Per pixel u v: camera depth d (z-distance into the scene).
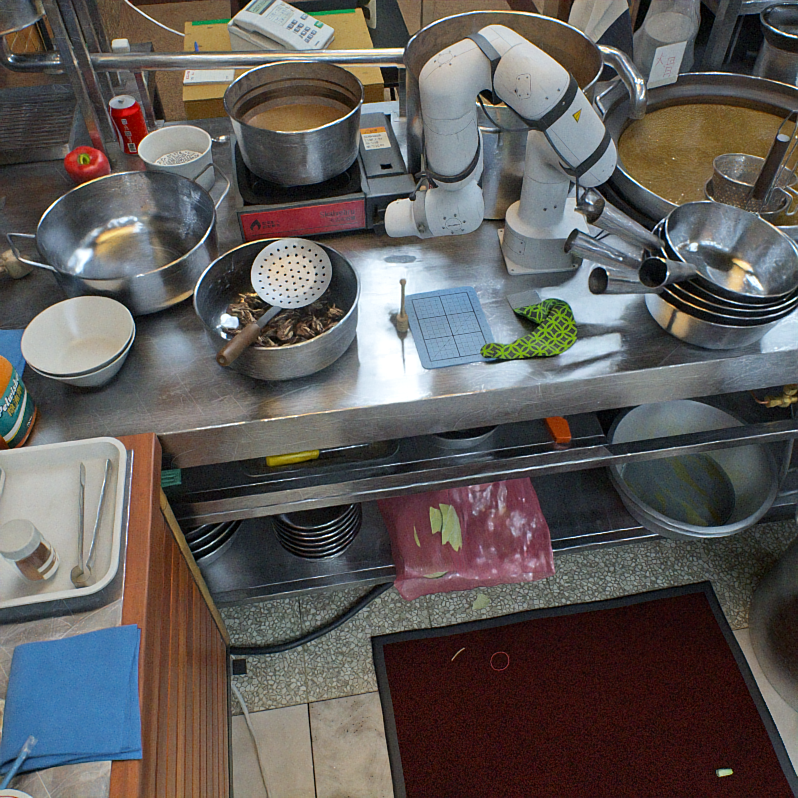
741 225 1.295
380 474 1.416
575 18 1.945
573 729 1.661
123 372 1.240
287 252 1.293
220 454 1.246
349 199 1.396
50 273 1.396
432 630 1.806
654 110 1.665
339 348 1.214
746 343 1.238
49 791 0.809
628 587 1.878
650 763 1.617
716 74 1.669
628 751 1.632
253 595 1.699
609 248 1.240
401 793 1.583
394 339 1.284
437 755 1.629
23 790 0.809
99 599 0.947
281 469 1.398
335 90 1.457
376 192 1.406
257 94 1.448
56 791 0.809
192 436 1.175
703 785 1.589
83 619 0.930
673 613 1.829
